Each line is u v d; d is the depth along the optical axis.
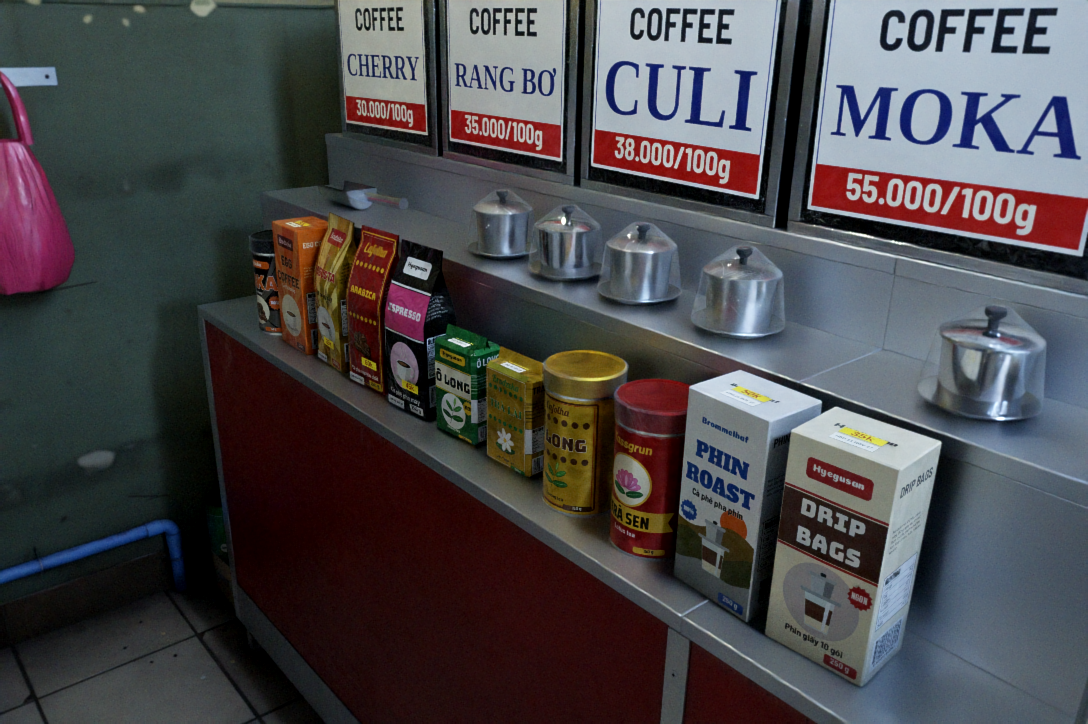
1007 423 0.690
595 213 1.105
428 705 1.178
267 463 1.443
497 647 1.004
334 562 1.318
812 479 0.659
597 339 0.955
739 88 0.904
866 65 0.796
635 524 0.819
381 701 1.298
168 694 1.672
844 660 0.677
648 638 0.794
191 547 1.985
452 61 1.262
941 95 0.751
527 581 0.926
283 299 1.333
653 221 1.034
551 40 1.097
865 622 0.655
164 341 1.817
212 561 2.029
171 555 1.931
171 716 1.619
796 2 0.836
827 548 0.663
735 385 0.741
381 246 1.146
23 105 1.442
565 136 1.126
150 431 1.852
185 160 1.741
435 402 1.109
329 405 1.208
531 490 0.948
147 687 1.688
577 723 0.913
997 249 0.750
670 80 0.969
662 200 1.017
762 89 0.884
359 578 1.260
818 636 0.689
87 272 1.685
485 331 1.113
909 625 0.736
